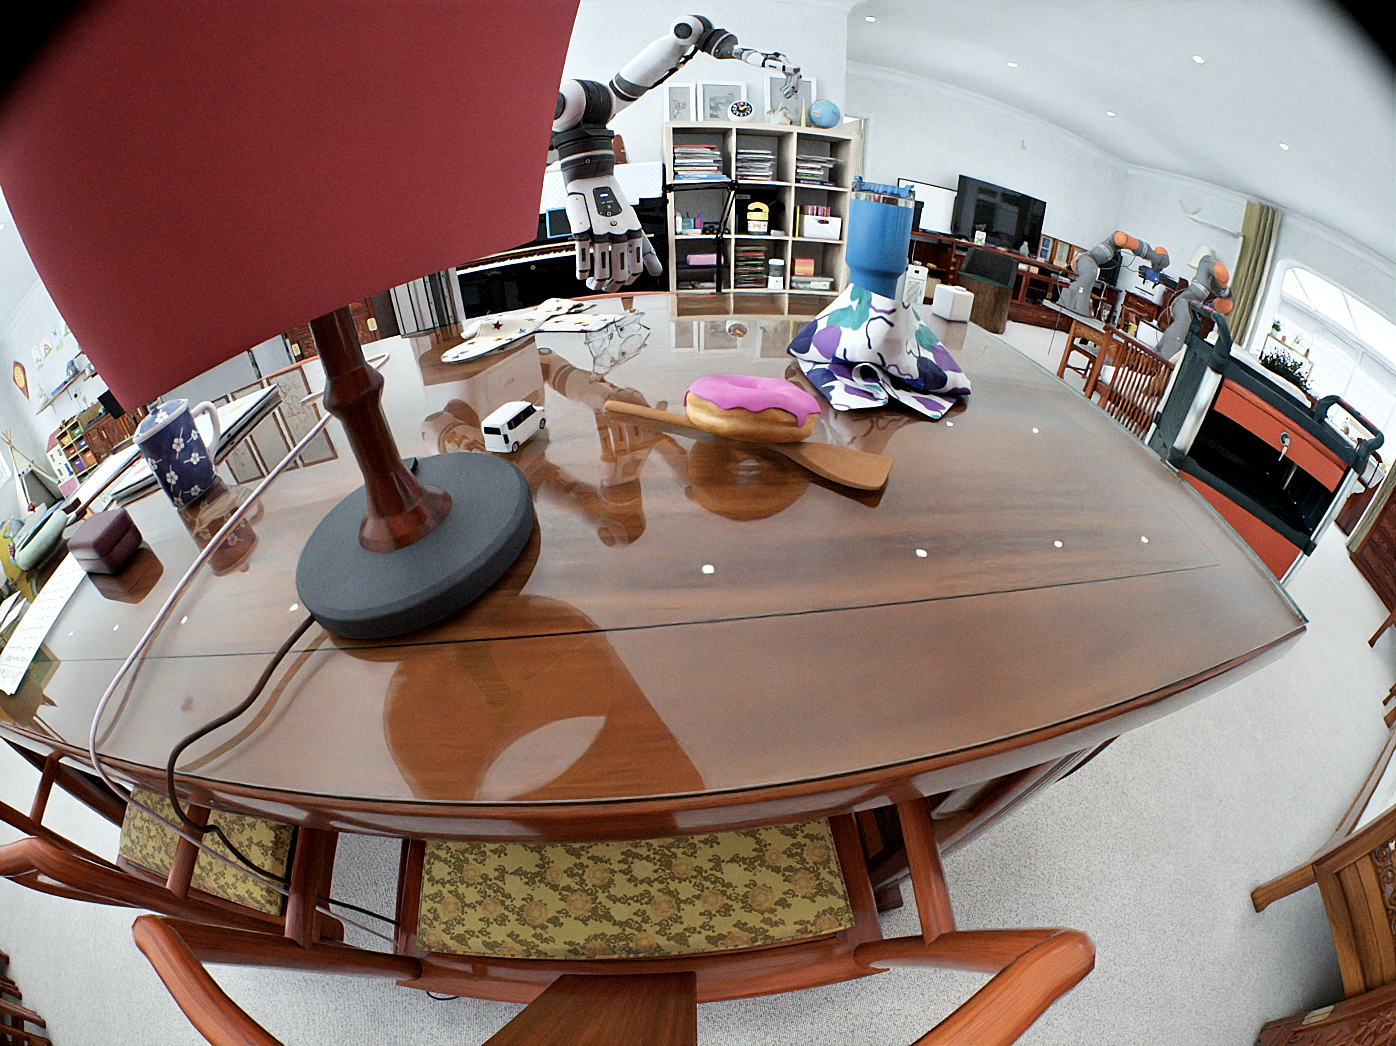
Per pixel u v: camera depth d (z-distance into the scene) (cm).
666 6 148.4
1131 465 40.0
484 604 26.2
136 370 7.7
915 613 25.5
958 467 36.7
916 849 32.4
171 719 18.7
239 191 6.0
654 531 30.5
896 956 31.9
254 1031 9.4
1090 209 360.5
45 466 209.6
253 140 5.2
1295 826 66.4
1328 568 154.9
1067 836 85.4
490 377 51.8
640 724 21.1
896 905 75.6
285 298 9.4
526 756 19.8
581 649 24.0
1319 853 42.8
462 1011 63.5
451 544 25.5
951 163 346.6
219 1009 9.2
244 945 18.0
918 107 302.5
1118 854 79.5
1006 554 29.1
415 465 31.5
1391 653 98.4
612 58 173.5
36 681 17.5
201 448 36.0
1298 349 327.3
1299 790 73.7
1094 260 228.6
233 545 31.1
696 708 21.7
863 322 41.0
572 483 34.5
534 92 11.3
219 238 6.6
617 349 56.2
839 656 23.6
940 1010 63.8
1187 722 101.0
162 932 10.8
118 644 22.4
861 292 40.2
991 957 19.3
